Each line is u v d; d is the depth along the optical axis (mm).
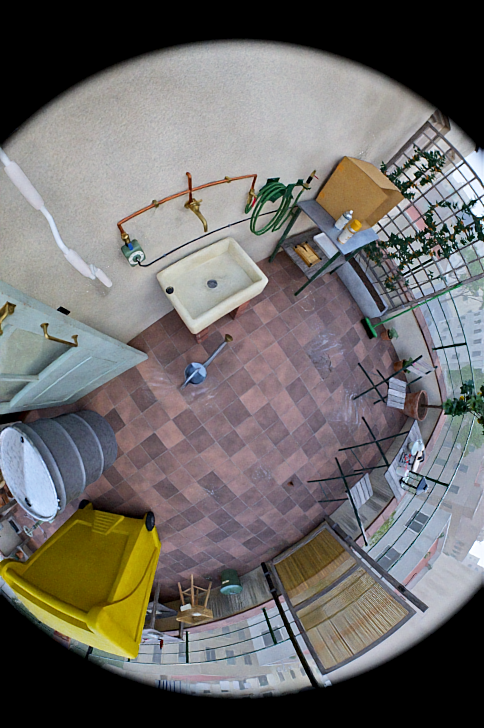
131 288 904
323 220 975
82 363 808
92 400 1350
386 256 1433
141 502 1348
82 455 861
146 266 817
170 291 897
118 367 1229
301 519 1609
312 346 1750
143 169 334
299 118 292
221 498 1490
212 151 390
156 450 1429
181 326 1545
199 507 1445
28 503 458
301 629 470
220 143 363
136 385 1442
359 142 441
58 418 895
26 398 614
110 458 1231
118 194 367
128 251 596
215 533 1442
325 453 1702
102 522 970
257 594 1081
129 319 1172
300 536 1592
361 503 1252
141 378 1454
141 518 1326
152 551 1112
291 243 1453
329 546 1284
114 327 1106
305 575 1091
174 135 262
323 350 1771
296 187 818
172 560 1316
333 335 1809
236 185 633
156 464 1417
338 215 945
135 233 587
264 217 1027
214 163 453
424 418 1632
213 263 1077
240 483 1532
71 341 564
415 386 1923
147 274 899
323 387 1742
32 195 99
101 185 293
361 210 776
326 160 607
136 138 211
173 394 1495
